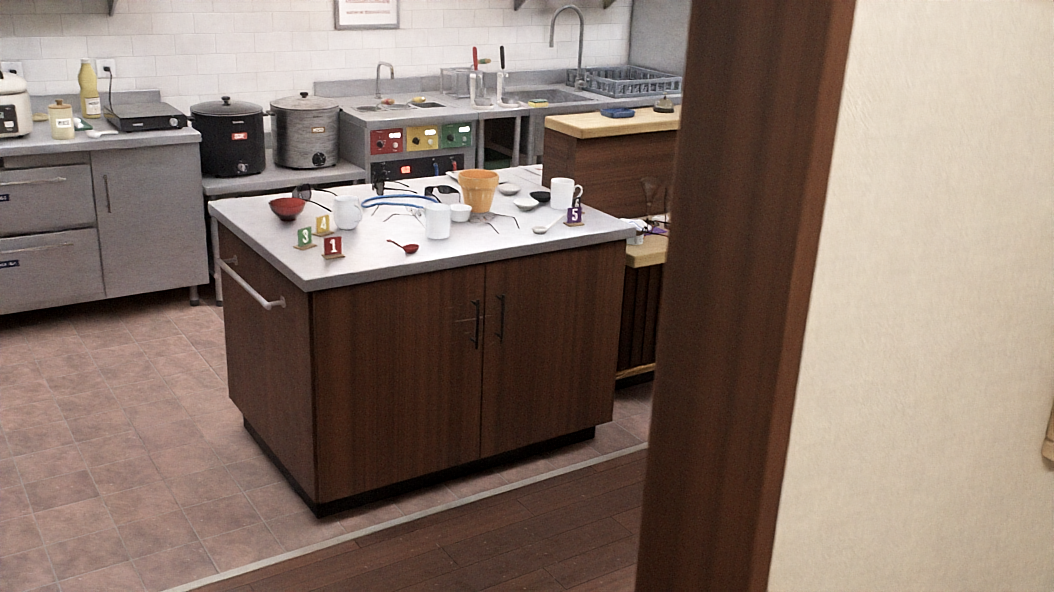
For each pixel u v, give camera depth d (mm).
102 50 4838
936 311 877
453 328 3193
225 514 3247
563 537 3200
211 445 3650
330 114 4987
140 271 4625
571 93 5995
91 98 4695
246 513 3256
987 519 1050
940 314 881
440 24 5752
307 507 3301
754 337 785
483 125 5376
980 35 786
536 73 6185
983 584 1092
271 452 3547
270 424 3402
